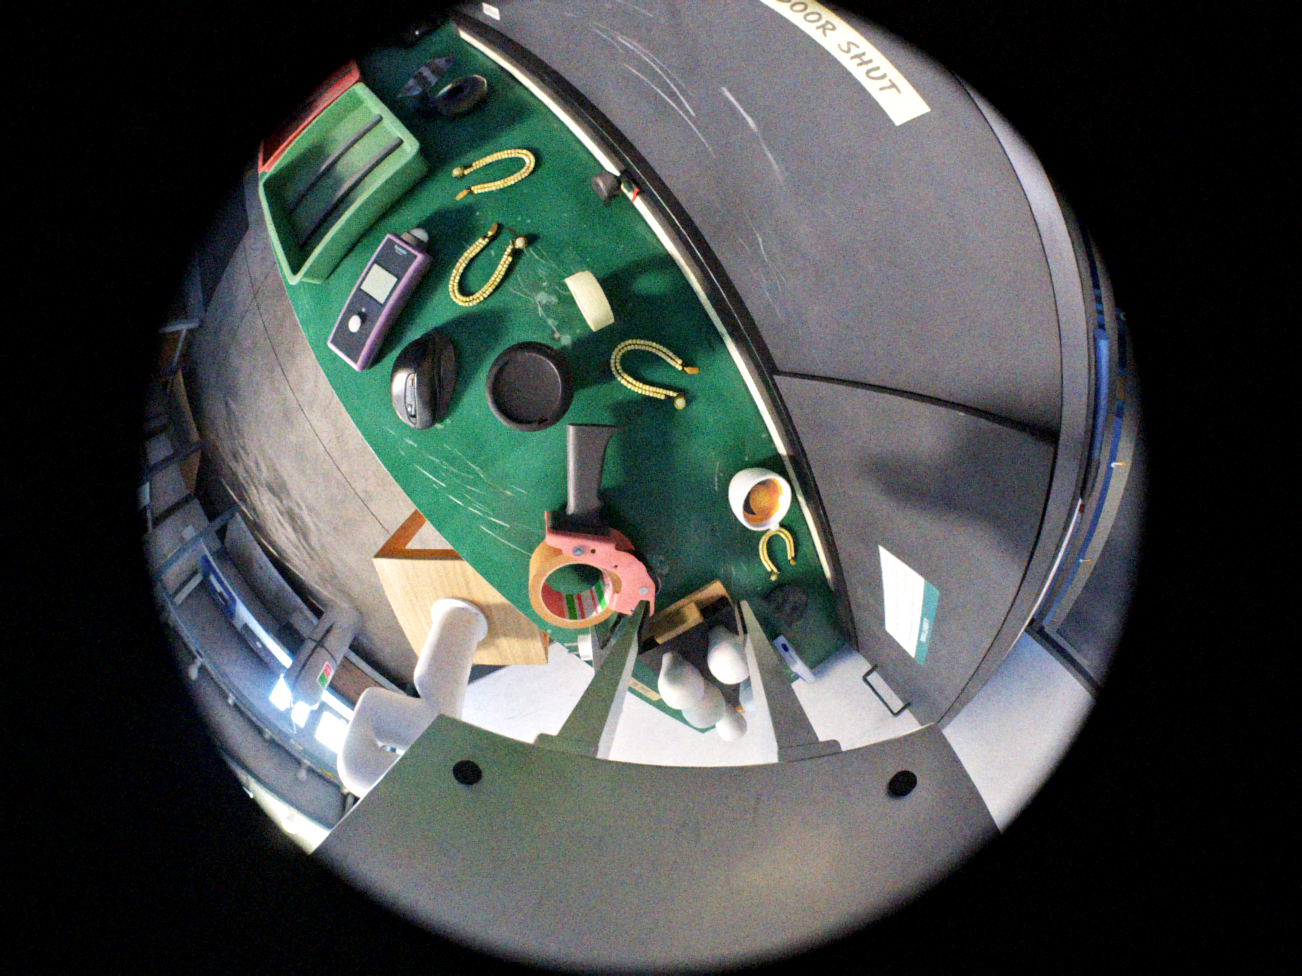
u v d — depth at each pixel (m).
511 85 0.166
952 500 0.141
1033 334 0.051
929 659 0.236
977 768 0.173
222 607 0.500
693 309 0.314
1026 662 0.241
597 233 0.270
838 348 0.190
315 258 0.161
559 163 0.231
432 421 0.288
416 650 0.570
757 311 0.253
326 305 0.220
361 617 1.145
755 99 0.081
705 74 0.081
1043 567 0.070
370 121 0.119
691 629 0.419
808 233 0.140
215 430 0.623
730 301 0.261
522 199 0.240
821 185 0.104
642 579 0.338
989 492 0.107
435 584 0.526
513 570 0.374
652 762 0.620
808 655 0.569
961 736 0.258
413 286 0.239
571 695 0.951
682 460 0.367
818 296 0.173
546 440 0.332
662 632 0.407
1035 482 0.072
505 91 0.169
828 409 0.234
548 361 0.208
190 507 0.486
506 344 0.292
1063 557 0.282
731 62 0.064
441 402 0.288
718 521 0.404
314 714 0.793
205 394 0.528
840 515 0.322
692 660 0.445
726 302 0.264
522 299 0.280
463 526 0.343
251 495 0.811
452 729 0.051
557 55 0.111
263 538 0.890
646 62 0.090
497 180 0.225
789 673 0.579
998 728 0.200
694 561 0.417
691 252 0.249
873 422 0.188
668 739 0.664
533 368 0.209
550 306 0.288
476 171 0.214
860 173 0.080
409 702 0.314
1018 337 0.060
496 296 0.273
